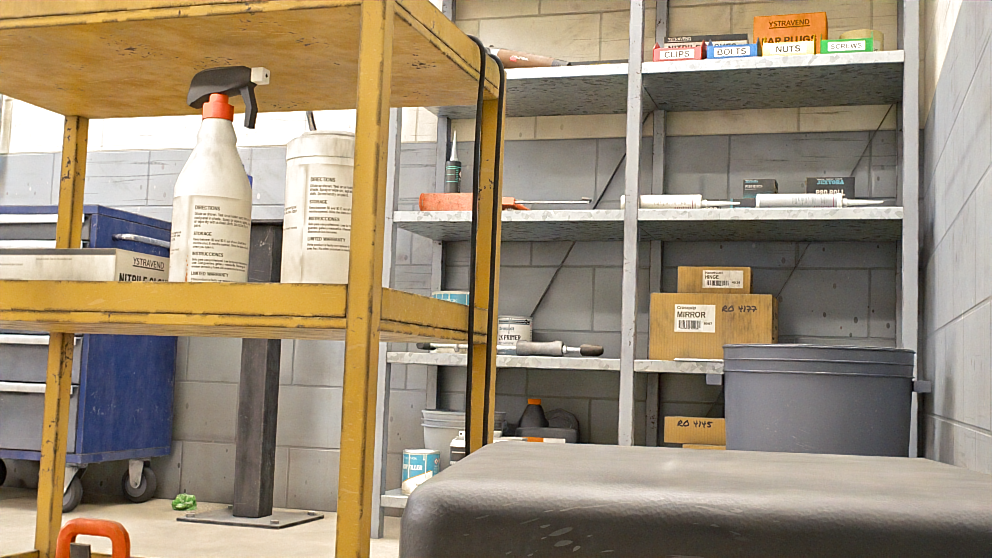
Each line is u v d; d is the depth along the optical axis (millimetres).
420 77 1465
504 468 574
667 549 490
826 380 2258
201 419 3854
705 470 609
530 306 3549
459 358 3115
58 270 1308
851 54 2882
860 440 2253
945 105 2537
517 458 646
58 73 1512
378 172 1161
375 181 1158
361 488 1131
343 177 1245
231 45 1350
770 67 2940
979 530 482
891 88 3100
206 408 3852
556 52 3602
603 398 3453
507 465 594
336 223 1239
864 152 3294
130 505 3670
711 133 3431
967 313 2033
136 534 3060
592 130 3543
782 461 703
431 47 1327
